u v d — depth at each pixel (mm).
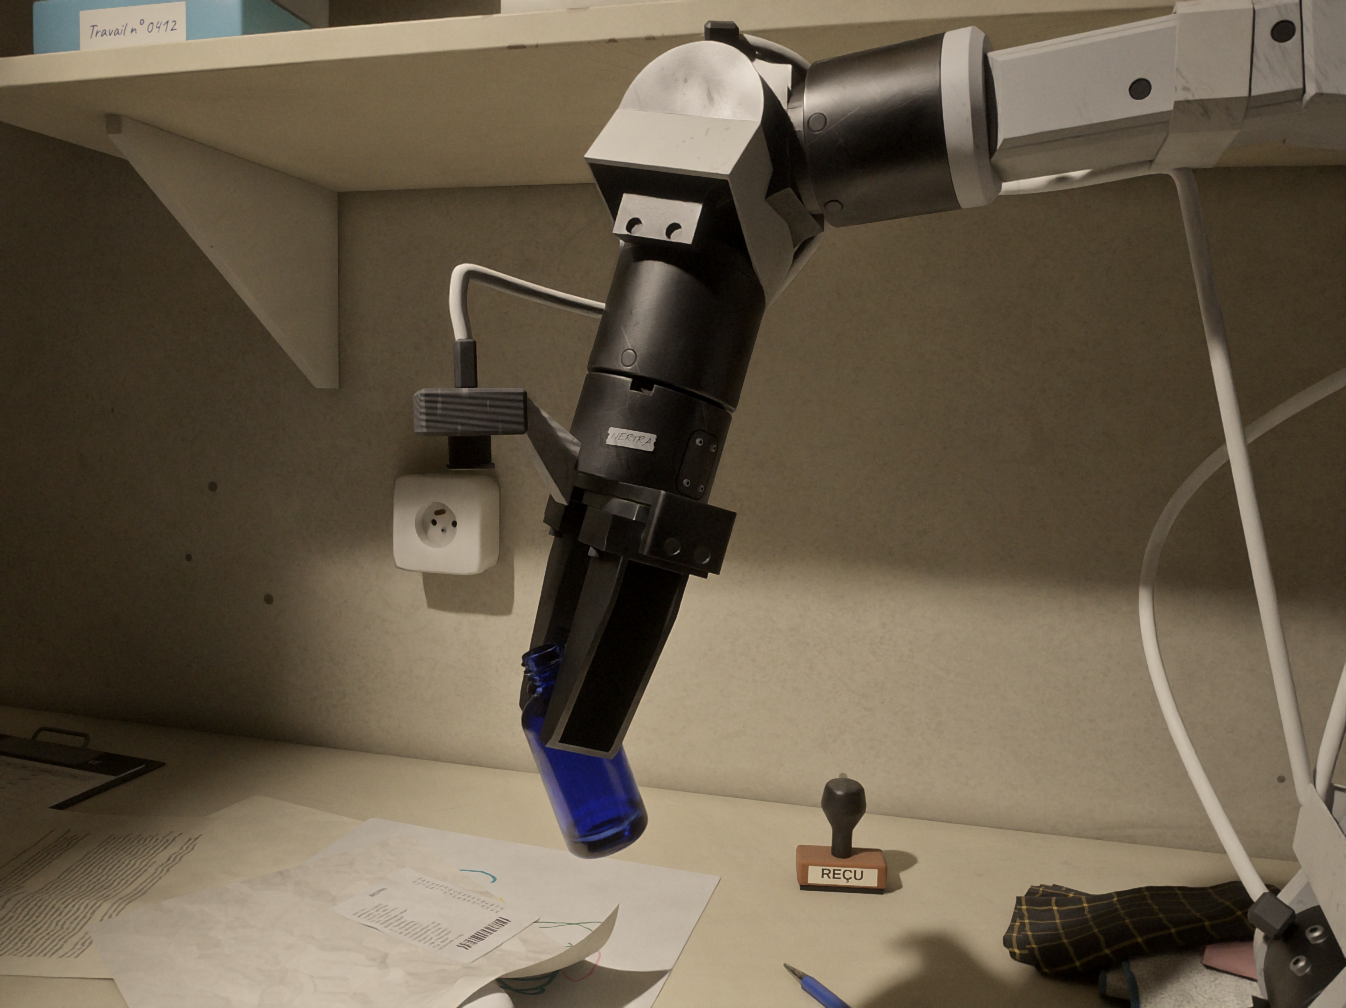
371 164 758
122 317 937
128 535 958
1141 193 714
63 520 976
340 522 900
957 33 321
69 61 561
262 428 910
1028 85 309
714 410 356
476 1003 468
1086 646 753
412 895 649
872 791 804
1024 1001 551
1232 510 720
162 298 924
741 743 827
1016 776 775
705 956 591
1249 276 702
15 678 1010
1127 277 722
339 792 820
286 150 718
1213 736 737
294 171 786
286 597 921
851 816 664
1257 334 705
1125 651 747
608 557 335
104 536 965
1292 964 313
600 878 683
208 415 923
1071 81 304
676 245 343
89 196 933
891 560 783
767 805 816
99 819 752
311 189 828
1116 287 725
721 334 351
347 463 892
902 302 762
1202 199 705
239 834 733
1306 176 688
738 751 828
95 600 975
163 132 664
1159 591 737
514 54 506
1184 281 713
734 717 826
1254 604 722
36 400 970
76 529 973
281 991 540
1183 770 744
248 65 534
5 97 593
